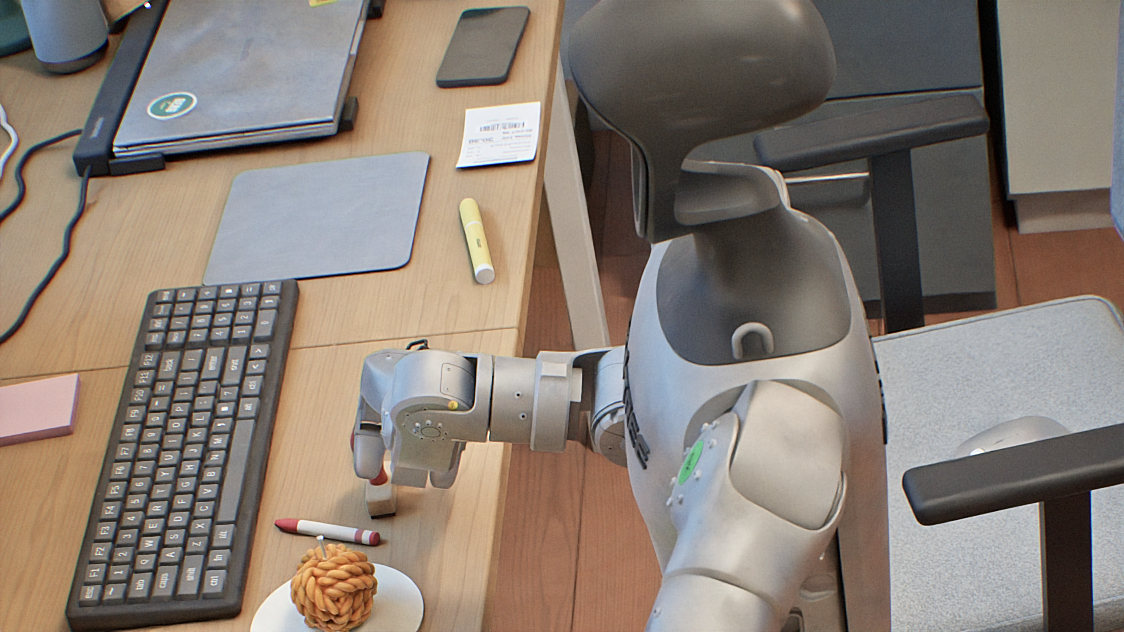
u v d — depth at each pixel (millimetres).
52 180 2403
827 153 2383
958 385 2399
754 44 1258
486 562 1860
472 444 1974
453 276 2163
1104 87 3212
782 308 1357
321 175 2322
